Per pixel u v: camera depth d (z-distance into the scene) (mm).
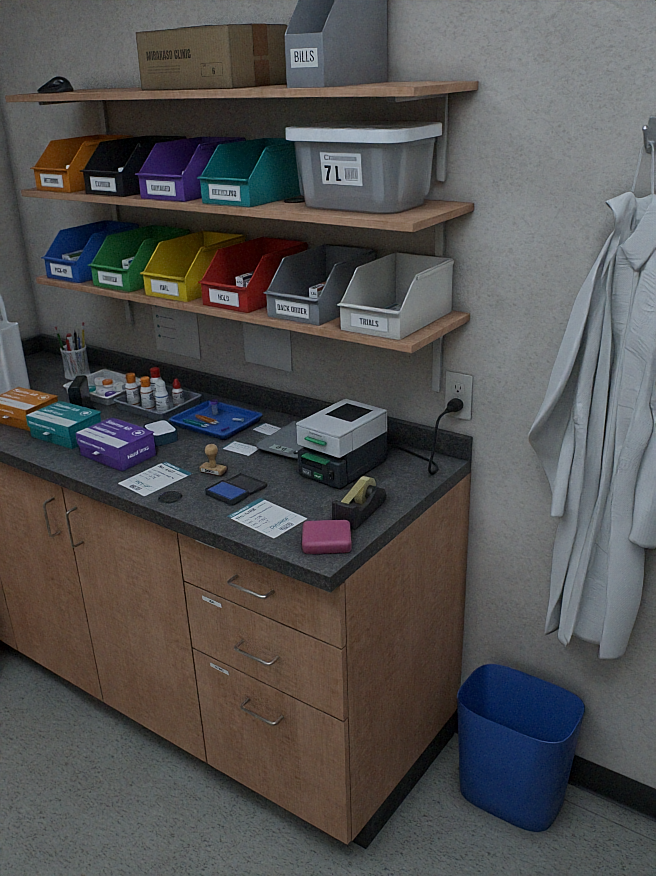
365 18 1696
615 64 1541
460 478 2028
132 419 2363
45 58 2444
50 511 2230
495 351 1914
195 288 2105
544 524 2003
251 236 2222
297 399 2310
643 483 1717
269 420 2320
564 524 1862
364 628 1785
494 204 1786
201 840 2120
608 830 2096
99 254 2275
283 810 2199
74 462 2122
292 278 1987
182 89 1898
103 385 2596
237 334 2385
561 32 1577
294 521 1812
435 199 1864
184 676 2129
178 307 2094
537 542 2034
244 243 2129
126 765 2360
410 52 1772
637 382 1666
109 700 2426
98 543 2142
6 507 2371
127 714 2391
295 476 2006
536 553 2047
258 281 1982
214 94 1785
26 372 2542
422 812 2175
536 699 2175
